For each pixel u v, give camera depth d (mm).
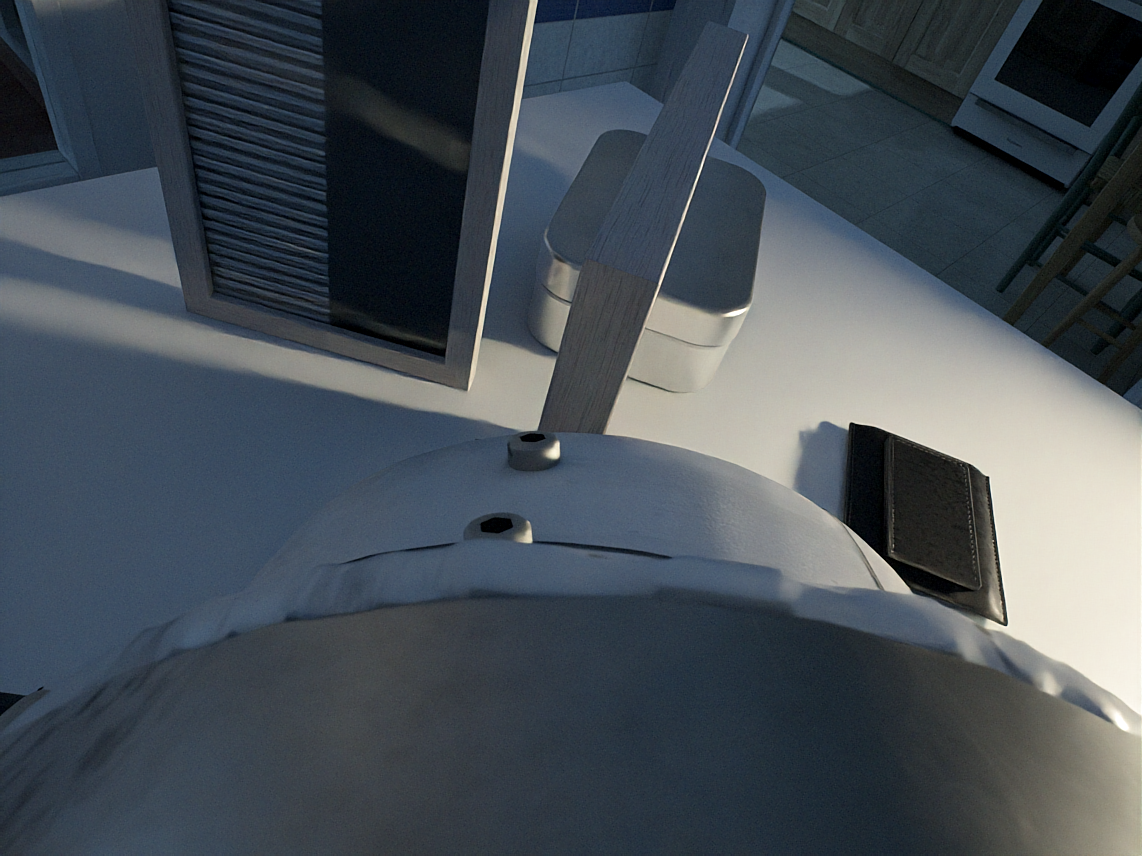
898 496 368
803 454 395
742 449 387
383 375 365
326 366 361
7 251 366
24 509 276
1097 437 469
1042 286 2046
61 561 266
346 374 360
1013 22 3082
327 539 61
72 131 633
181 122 294
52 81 600
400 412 351
